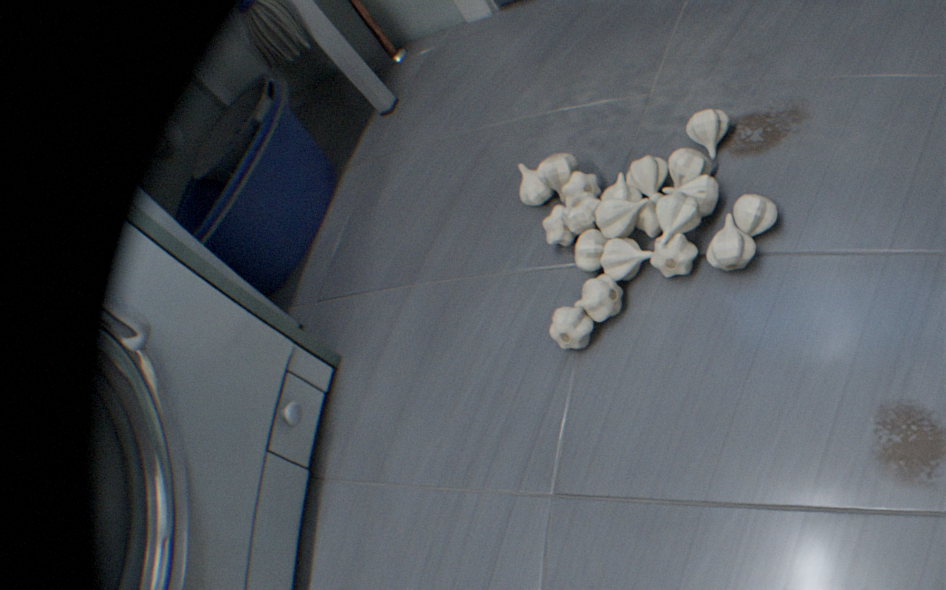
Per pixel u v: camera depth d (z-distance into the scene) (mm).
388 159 996
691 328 831
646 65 974
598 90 969
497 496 795
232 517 648
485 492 800
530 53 1023
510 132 965
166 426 490
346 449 837
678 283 850
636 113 943
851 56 937
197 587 570
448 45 1077
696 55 966
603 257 813
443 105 1015
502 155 952
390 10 1000
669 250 808
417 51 1093
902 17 956
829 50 944
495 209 920
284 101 778
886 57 932
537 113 970
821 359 806
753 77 940
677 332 831
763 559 752
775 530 760
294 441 780
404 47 1109
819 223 856
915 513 755
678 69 961
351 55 864
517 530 782
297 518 789
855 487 765
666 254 809
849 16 965
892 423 779
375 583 779
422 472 814
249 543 681
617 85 967
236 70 914
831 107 909
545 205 910
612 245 815
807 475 772
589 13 1038
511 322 860
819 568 746
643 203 815
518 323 858
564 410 818
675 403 807
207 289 567
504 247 897
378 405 850
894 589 735
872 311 818
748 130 909
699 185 831
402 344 873
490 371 843
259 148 749
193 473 571
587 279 866
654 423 802
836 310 822
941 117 890
